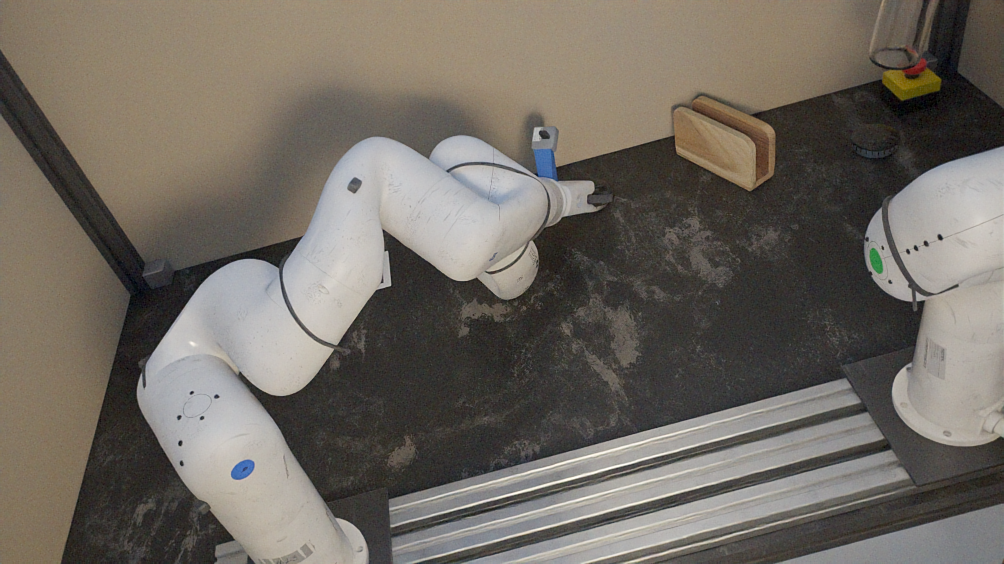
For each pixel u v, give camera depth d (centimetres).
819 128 145.4
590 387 114.0
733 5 137.7
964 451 90.9
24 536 105.2
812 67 148.2
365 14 128.4
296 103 136.2
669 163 147.0
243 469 75.2
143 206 144.2
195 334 81.9
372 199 77.2
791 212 131.2
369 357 127.1
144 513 114.1
